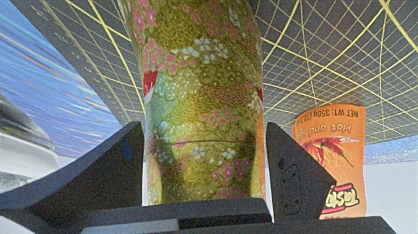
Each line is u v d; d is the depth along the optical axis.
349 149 0.226
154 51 0.082
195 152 0.090
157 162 0.093
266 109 0.233
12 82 0.172
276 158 0.100
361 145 0.223
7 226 0.314
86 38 0.121
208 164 0.093
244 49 0.094
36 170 0.102
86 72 0.144
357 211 0.239
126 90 0.158
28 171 0.100
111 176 0.058
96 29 0.115
